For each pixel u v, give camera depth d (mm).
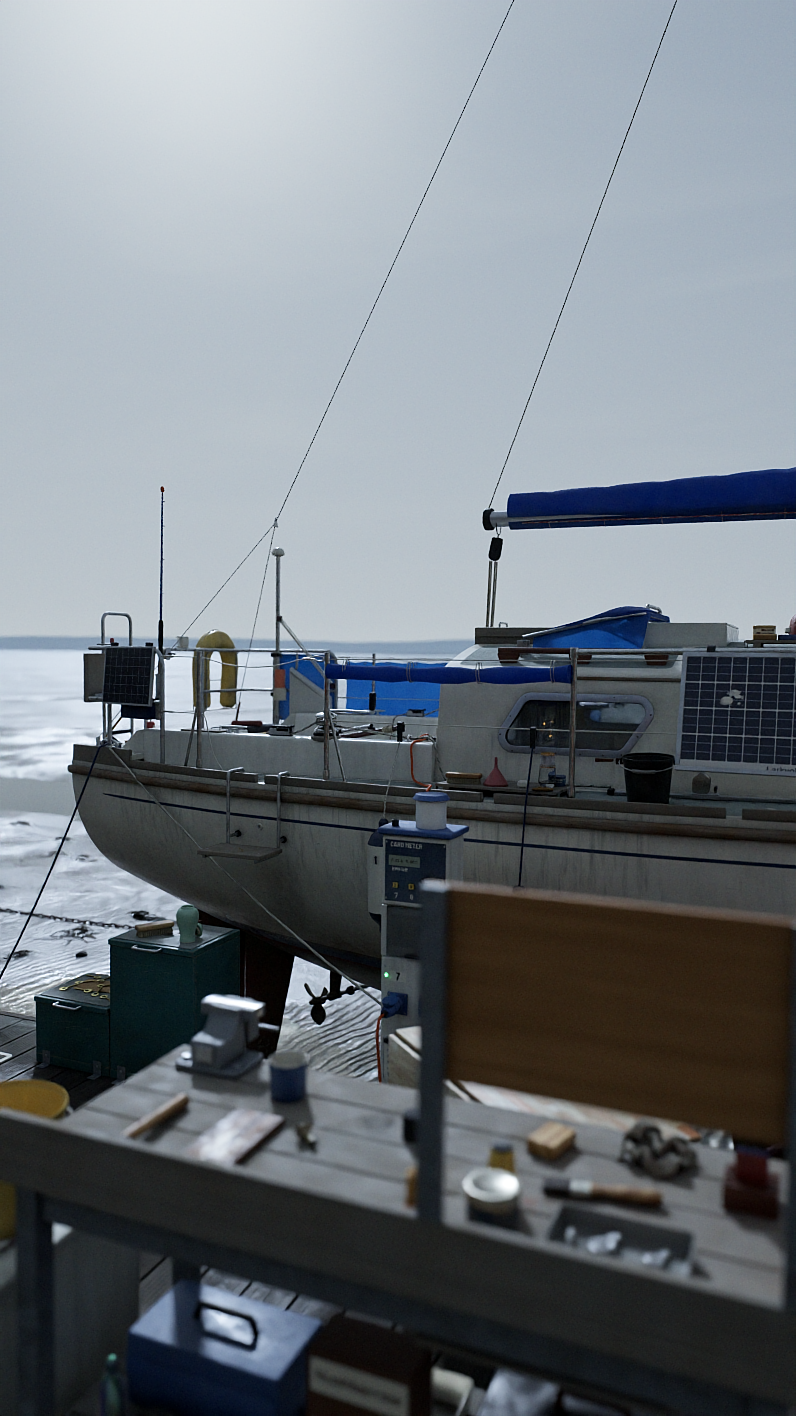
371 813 4496
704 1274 1525
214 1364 1942
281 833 4779
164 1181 1690
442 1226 1492
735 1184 1701
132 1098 2100
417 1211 1507
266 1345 1987
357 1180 1785
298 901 4889
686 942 1352
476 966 1472
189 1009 4007
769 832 3719
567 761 4516
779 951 1306
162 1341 1995
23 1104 2338
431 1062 1486
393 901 3852
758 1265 1550
